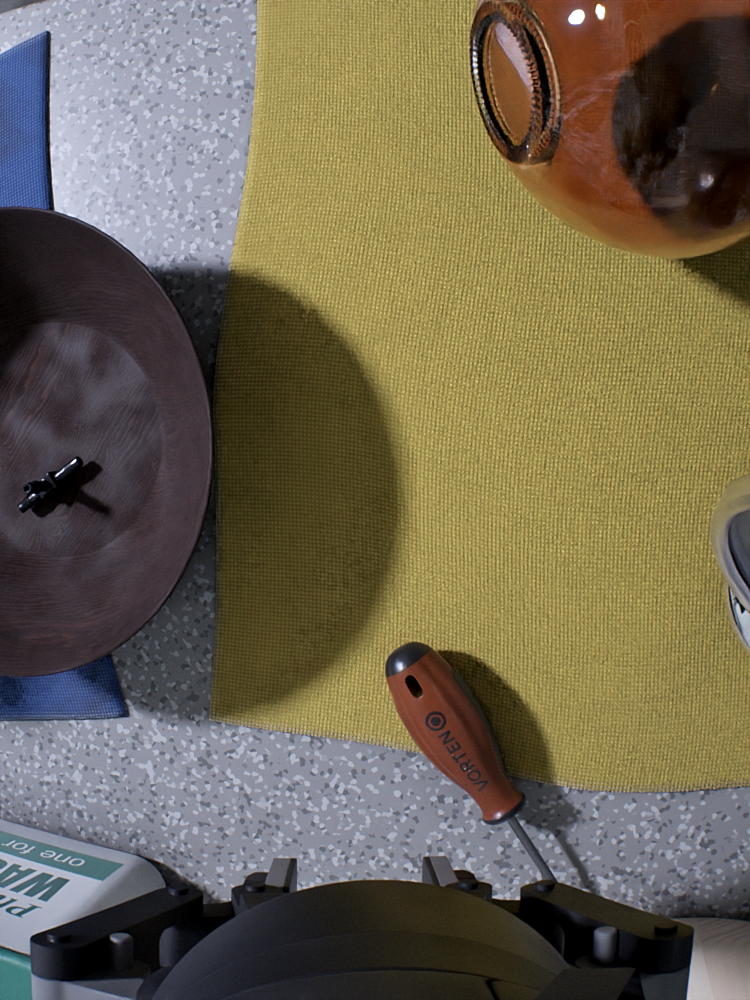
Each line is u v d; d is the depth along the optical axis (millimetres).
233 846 361
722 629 294
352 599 343
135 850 378
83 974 157
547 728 316
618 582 308
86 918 177
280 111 352
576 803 313
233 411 357
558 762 314
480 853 325
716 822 293
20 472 390
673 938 143
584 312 313
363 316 342
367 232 340
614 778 306
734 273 293
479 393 327
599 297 311
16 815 400
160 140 372
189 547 314
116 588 355
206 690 365
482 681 325
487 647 325
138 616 326
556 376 317
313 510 349
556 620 316
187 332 312
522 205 320
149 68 374
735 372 294
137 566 355
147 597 332
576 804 313
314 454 348
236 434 358
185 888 202
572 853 312
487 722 309
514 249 322
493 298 325
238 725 359
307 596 349
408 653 315
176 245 369
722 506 232
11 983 270
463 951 94
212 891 365
